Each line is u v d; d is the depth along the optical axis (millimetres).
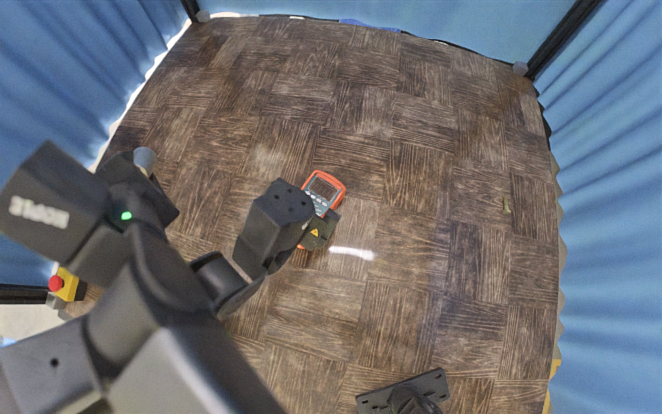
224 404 74
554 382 368
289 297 458
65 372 97
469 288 459
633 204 298
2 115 282
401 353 423
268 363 417
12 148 316
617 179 346
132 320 91
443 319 442
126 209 161
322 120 583
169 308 103
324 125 578
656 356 191
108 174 191
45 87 352
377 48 673
